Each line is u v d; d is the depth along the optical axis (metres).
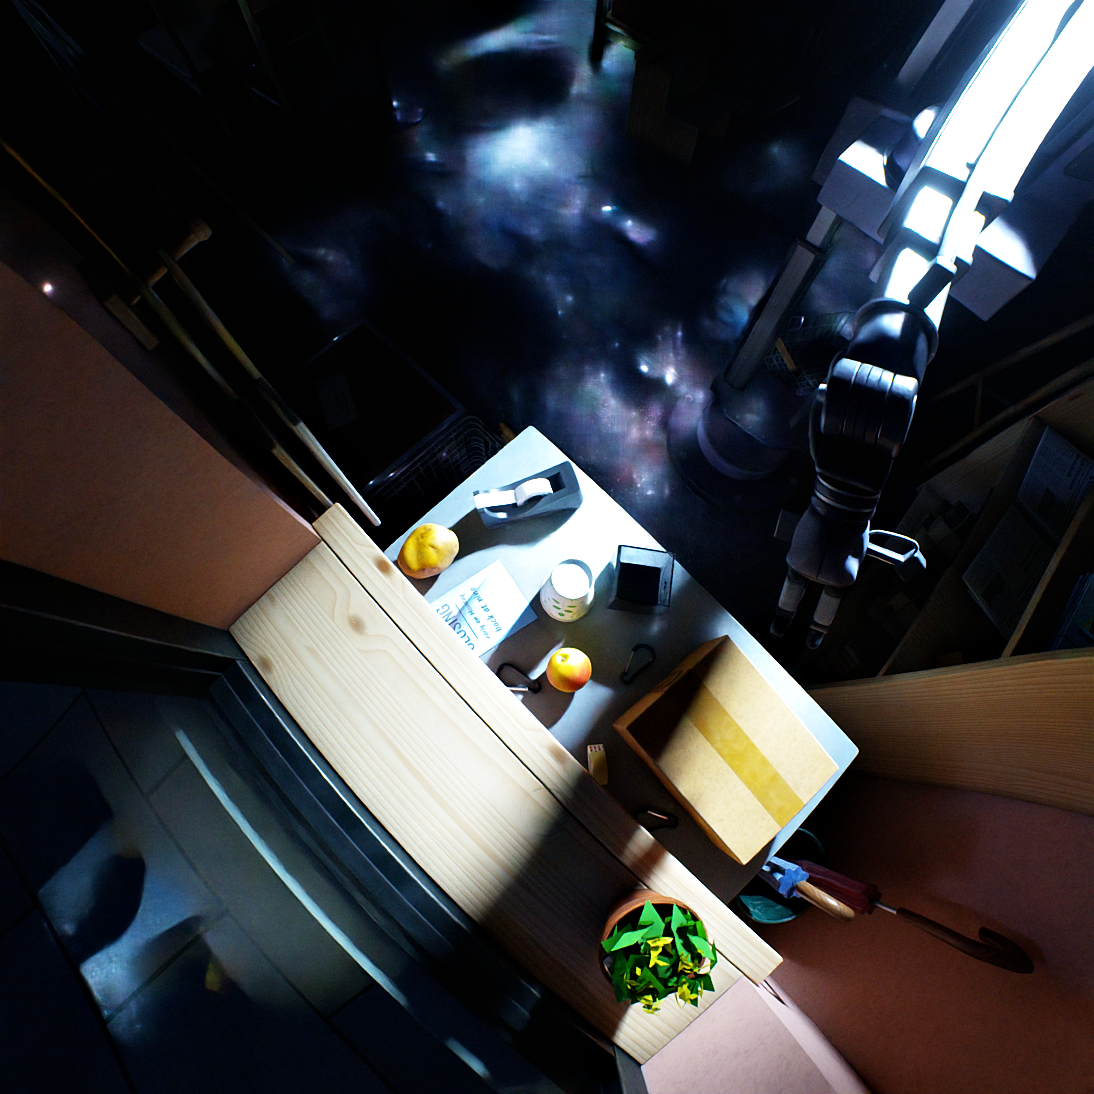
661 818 0.705
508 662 0.760
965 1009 0.565
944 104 0.587
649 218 1.939
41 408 0.263
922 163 0.433
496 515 0.767
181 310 1.858
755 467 1.515
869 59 2.343
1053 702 0.541
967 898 0.672
